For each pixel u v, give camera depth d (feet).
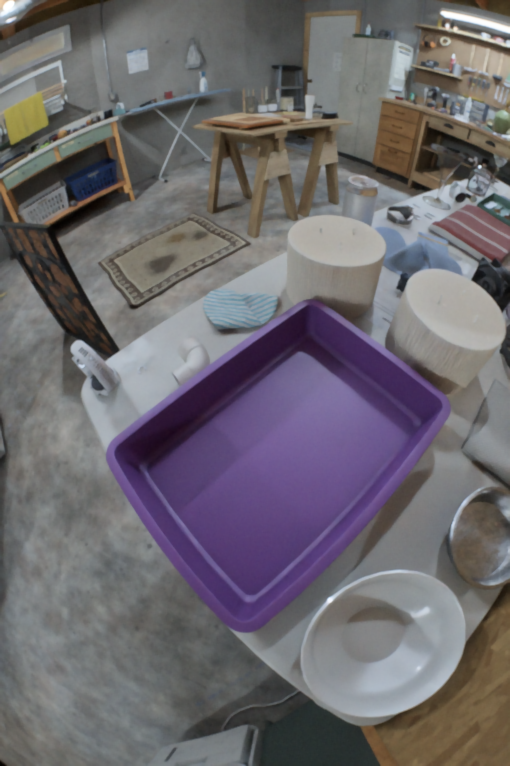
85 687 1.459
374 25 5.687
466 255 1.941
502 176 6.640
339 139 9.582
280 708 1.761
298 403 1.199
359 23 5.876
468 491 1.003
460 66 5.053
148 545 2.786
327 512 0.961
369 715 0.416
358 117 8.337
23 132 3.703
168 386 1.229
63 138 4.566
